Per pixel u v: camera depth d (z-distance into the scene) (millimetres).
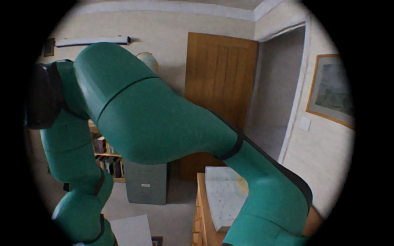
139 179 1588
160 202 1703
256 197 204
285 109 2054
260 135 2168
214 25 1701
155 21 1666
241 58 1694
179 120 162
